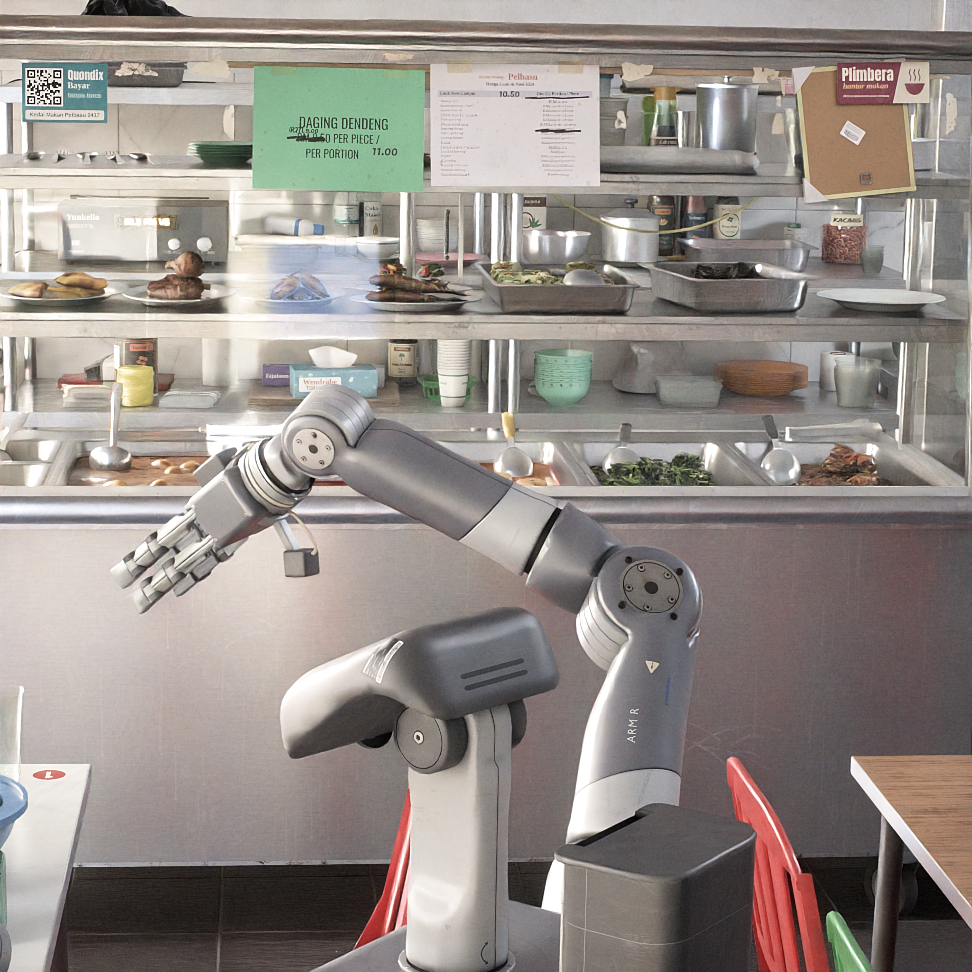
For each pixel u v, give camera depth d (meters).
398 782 4.507
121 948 4.531
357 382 6.159
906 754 4.587
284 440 2.106
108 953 4.505
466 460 2.104
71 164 4.447
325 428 2.084
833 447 5.078
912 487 4.505
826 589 4.511
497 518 2.077
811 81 4.436
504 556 2.087
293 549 2.159
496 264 4.720
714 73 4.469
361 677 1.609
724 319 4.476
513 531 2.075
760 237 6.641
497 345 6.051
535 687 1.664
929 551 4.516
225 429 5.032
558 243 6.113
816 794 4.585
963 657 4.561
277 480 2.130
